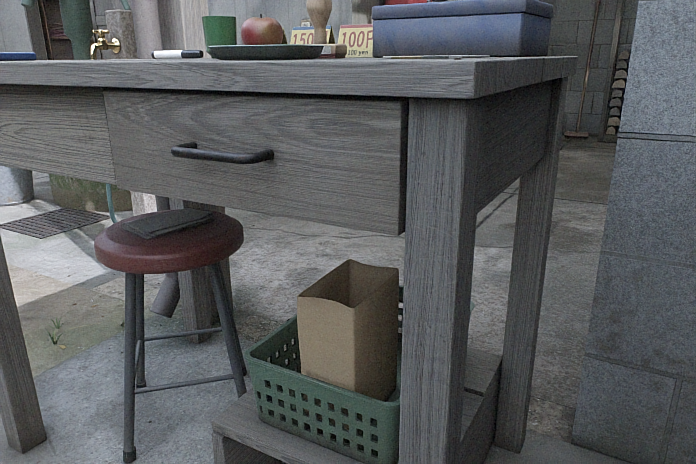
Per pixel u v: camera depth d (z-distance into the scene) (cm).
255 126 50.4
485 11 67.6
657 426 93.4
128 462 98.5
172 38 126.7
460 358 49.7
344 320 71.5
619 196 86.2
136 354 108.8
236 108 51.0
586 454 99.9
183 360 132.0
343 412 75.5
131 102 58.1
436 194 43.4
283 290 171.0
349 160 46.3
